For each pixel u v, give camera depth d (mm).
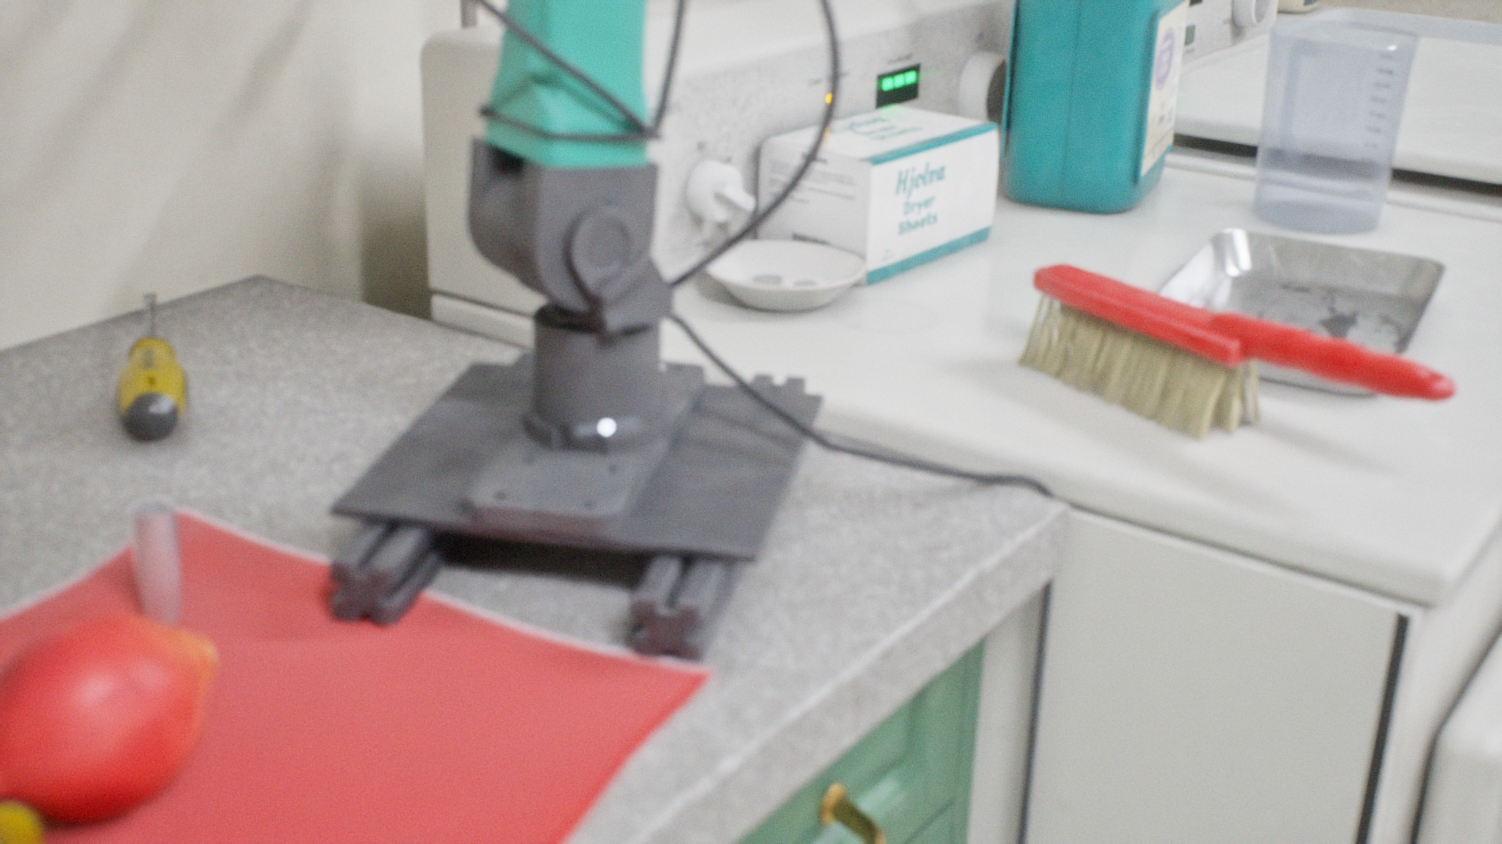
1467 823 939
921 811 938
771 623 772
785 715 701
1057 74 1379
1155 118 1417
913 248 1245
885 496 901
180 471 906
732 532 770
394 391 1019
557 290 774
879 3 1368
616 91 767
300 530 845
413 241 1345
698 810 655
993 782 1023
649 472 817
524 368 953
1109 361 1044
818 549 842
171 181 1146
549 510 762
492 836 618
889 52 1367
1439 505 897
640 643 733
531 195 760
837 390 1027
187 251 1170
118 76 1094
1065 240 1337
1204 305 1190
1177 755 945
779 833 808
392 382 1033
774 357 1076
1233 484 915
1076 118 1385
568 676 722
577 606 781
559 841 617
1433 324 1172
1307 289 1230
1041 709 988
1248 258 1264
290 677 716
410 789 645
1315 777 902
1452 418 1012
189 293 1180
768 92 1240
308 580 794
